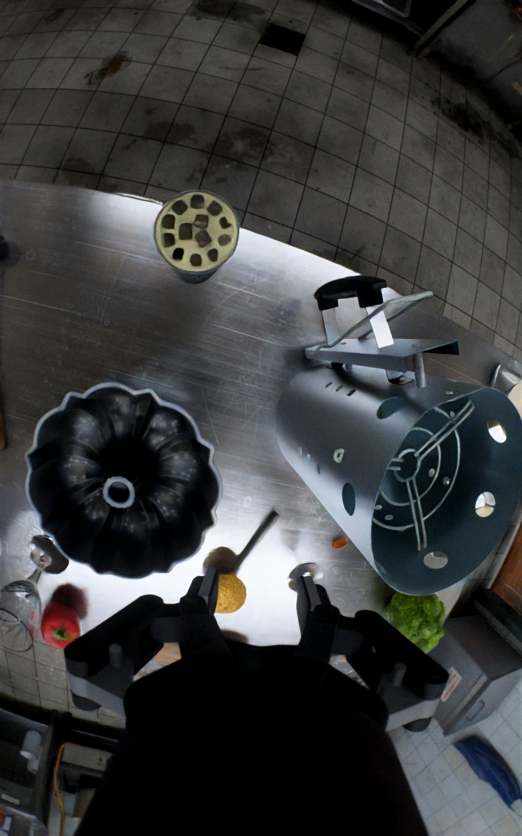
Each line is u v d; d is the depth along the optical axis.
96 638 0.101
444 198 1.336
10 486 0.476
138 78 1.034
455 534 0.323
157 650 0.130
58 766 1.109
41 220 0.416
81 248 0.436
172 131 1.115
